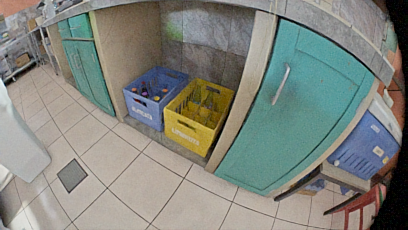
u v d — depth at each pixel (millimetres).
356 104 102
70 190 659
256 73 324
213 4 728
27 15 2079
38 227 402
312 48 169
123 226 528
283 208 452
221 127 944
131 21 801
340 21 79
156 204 630
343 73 122
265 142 385
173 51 1136
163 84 1241
